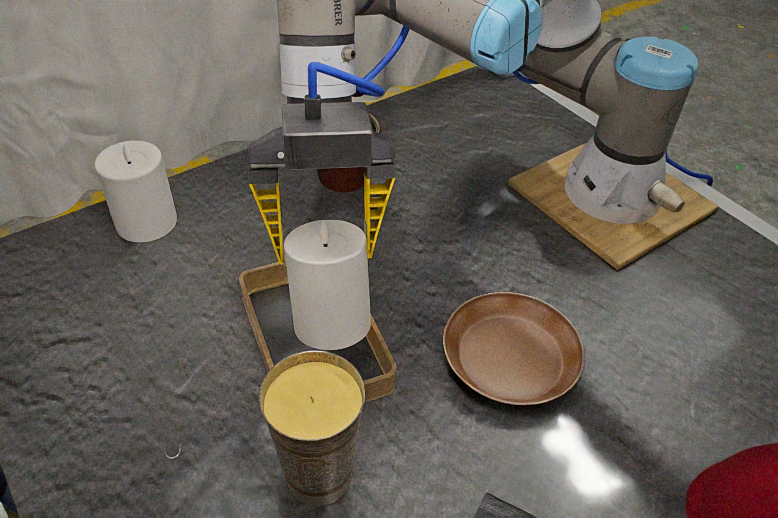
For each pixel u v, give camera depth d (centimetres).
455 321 75.7
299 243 63.0
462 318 76.5
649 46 79.9
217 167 96.3
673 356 75.5
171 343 74.6
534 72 87.2
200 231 87.1
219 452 65.7
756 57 299.4
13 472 63.6
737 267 85.6
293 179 95.0
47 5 74.3
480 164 98.7
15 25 73.0
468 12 52.9
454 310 79.2
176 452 65.6
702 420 69.9
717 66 292.8
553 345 75.5
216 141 99.5
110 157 81.3
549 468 65.6
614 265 84.4
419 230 88.5
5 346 73.6
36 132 80.5
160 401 69.5
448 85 113.4
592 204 88.7
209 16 87.1
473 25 52.7
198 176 94.8
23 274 81.0
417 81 112.7
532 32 54.3
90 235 85.9
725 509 57.3
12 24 72.6
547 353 74.7
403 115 106.8
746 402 71.6
